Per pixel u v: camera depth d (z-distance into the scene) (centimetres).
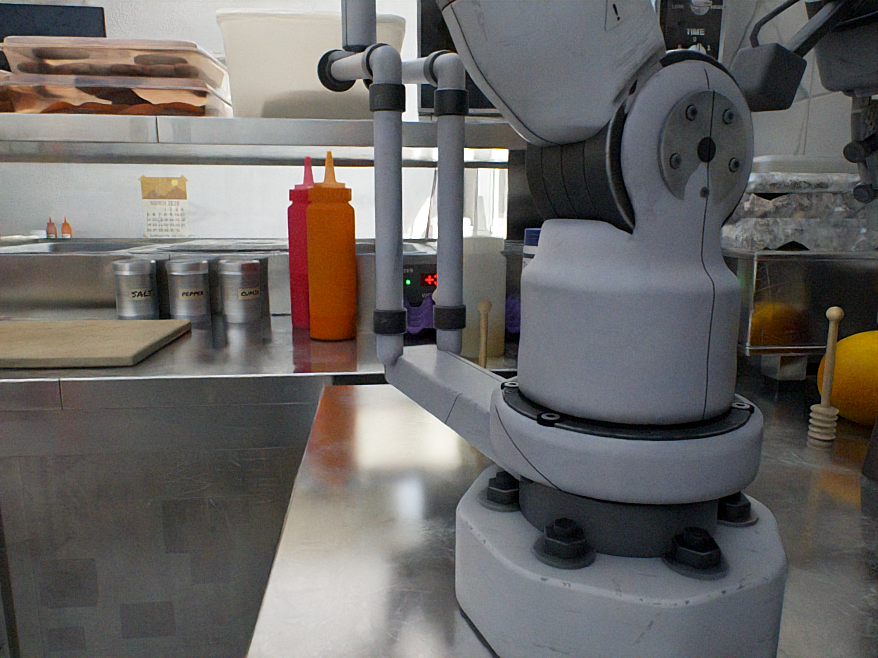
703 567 24.8
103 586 78.7
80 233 437.7
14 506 76.7
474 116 114.3
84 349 79.4
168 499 77.4
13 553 77.8
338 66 53.5
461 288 43.5
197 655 81.7
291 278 101.8
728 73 24.9
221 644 81.8
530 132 25.2
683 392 24.6
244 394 74.5
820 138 94.6
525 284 27.6
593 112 23.1
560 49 21.9
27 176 427.4
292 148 113.5
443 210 42.2
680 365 24.4
